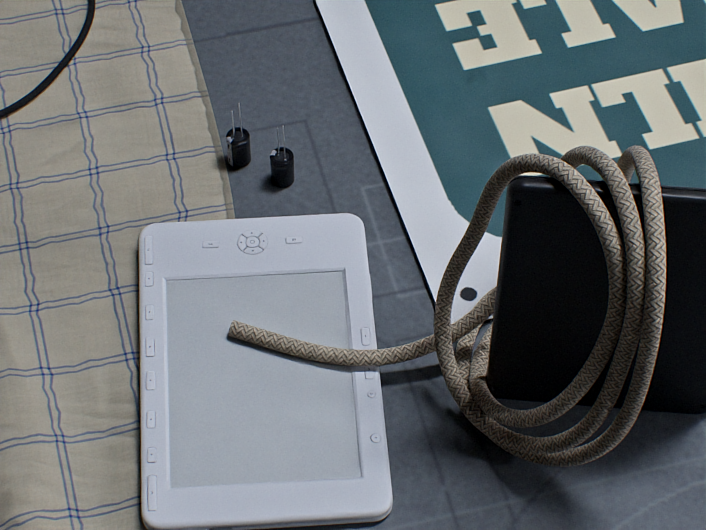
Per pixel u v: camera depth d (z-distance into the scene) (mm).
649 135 1012
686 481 883
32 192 990
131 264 961
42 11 1074
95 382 916
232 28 1067
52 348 927
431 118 1019
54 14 1072
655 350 783
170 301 935
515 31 1061
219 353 916
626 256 767
